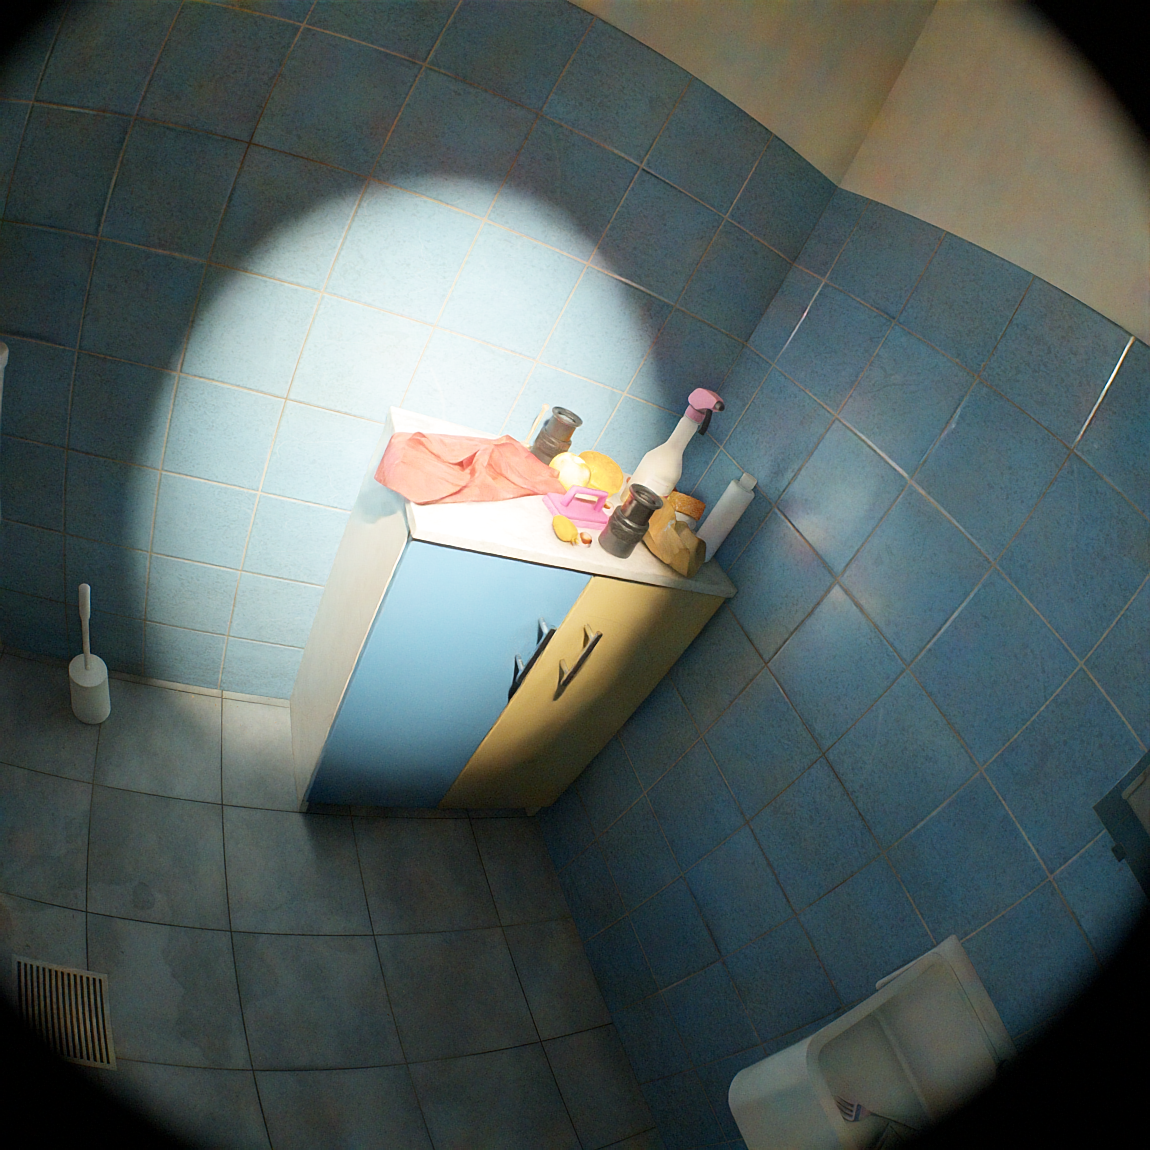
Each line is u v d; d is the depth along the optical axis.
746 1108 0.421
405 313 1.006
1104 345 0.587
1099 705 0.537
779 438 1.127
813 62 0.875
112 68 0.581
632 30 0.789
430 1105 0.803
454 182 0.891
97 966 0.718
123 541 1.077
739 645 1.118
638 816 1.236
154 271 0.813
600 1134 0.843
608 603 1.066
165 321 0.869
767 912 0.899
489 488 0.977
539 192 0.940
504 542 0.910
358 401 1.078
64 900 0.779
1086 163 0.579
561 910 1.336
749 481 1.092
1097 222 0.579
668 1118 0.873
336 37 0.686
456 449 1.051
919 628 0.813
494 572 0.946
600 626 1.098
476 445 1.085
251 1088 0.684
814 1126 0.345
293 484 1.135
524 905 1.309
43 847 0.833
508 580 0.964
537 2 0.728
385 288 0.968
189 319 0.884
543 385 1.171
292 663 1.413
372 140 0.809
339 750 1.111
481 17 0.725
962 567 0.768
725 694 1.120
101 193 0.699
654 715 1.270
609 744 1.371
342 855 1.215
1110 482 0.575
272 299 0.916
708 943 0.980
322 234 0.879
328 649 1.181
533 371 1.146
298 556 1.237
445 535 0.866
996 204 0.744
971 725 0.700
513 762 1.303
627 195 0.981
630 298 1.108
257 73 0.682
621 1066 1.011
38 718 1.038
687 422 1.130
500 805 1.417
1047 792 0.569
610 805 1.319
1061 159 0.620
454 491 0.955
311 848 1.191
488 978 1.109
